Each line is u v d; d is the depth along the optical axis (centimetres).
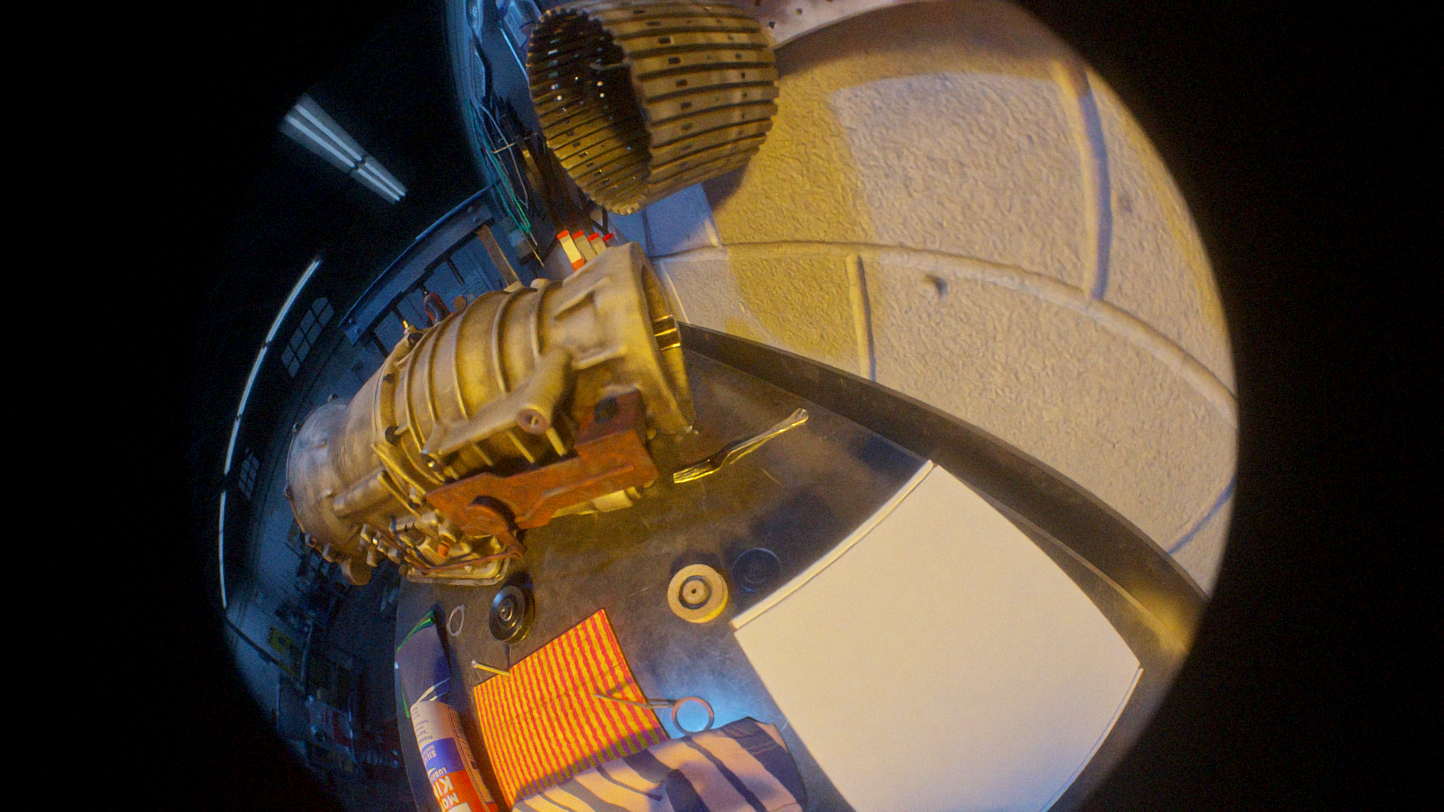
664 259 51.3
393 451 23.7
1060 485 13.8
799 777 12.7
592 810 11.5
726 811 10.4
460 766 11.9
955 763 6.3
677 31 6.3
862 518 28.1
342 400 35.1
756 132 14.7
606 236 46.7
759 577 28.1
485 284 299.9
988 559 15.2
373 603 194.8
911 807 5.2
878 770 8.7
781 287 33.3
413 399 24.1
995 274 13.0
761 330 42.9
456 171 215.4
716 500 37.0
